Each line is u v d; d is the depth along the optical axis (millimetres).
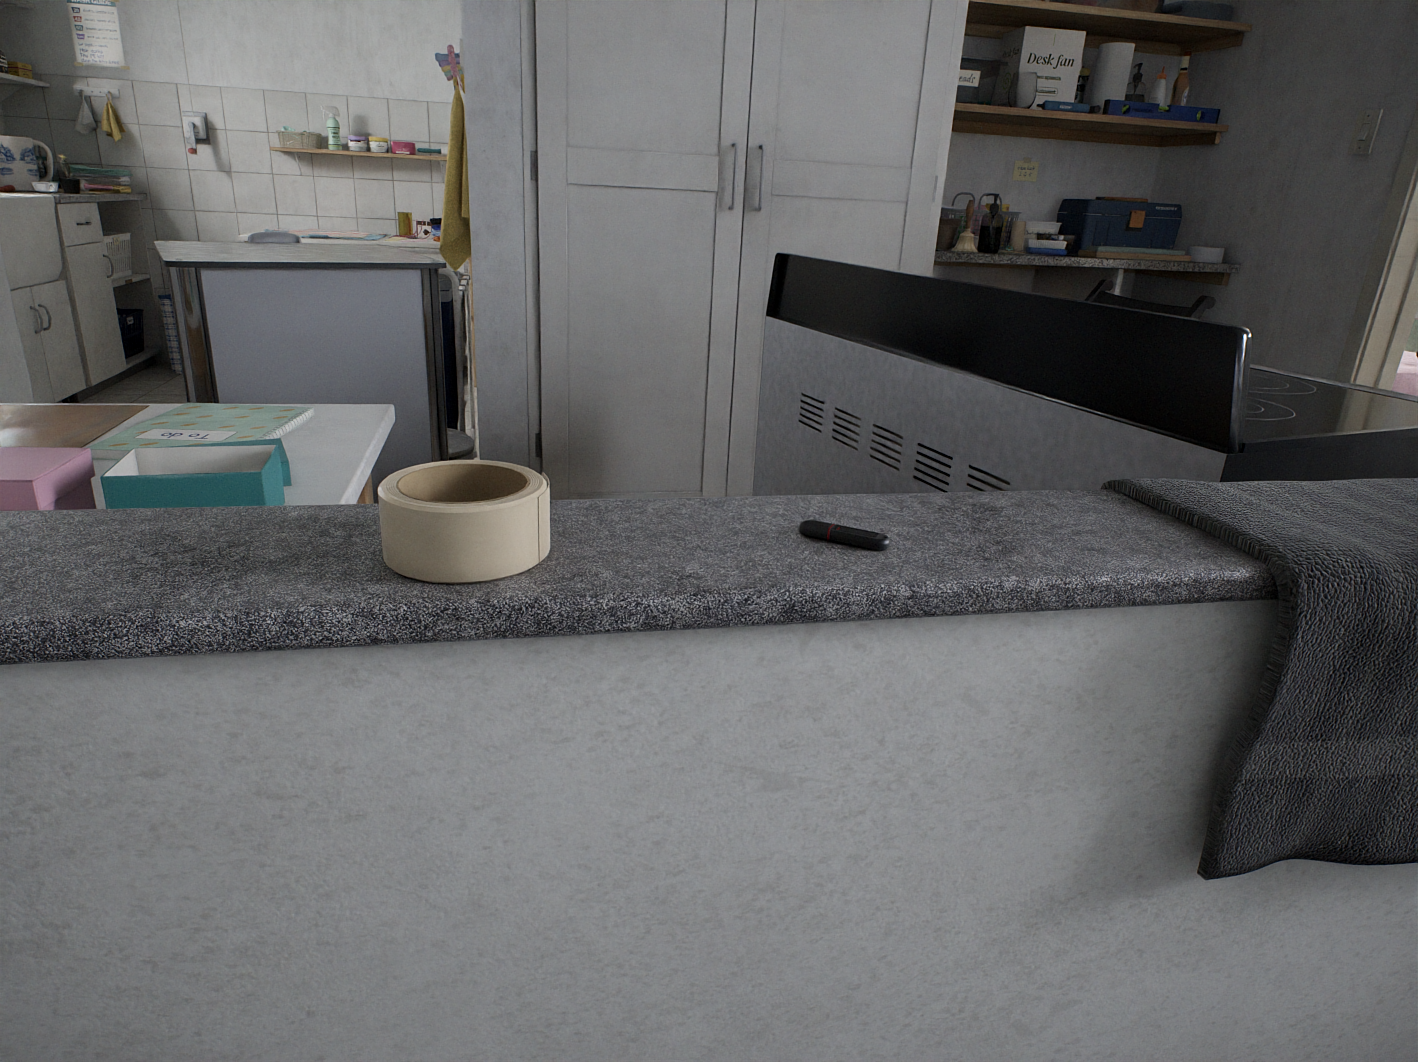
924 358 1300
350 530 561
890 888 624
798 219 2507
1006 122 3172
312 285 1476
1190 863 680
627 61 2277
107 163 4474
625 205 2399
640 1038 625
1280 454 898
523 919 567
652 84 2308
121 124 4402
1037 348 1097
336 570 503
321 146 4641
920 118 2472
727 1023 638
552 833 548
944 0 2376
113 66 4344
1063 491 717
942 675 568
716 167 2406
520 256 2403
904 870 621
